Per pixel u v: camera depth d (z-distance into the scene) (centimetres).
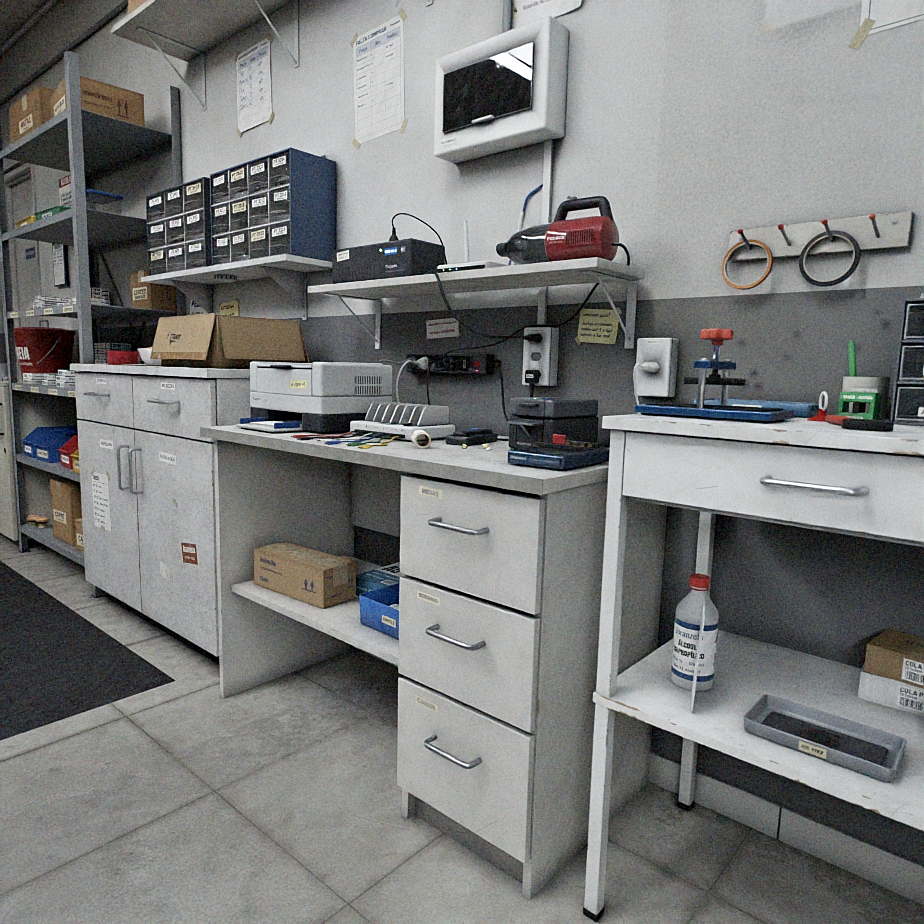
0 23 358.7
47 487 324.6
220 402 181.8
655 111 137.4
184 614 200.7
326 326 214.2
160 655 208.9
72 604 250.4
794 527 126.6
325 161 200.6
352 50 195.3
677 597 143.3
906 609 115.7
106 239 300.6
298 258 196.6
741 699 106.9
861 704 106.3
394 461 124.8
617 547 103.1
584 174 149.3
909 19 108.3
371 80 190.8
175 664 202.9
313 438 150.2
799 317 122.9
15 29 364.9
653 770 149.7
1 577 277.8
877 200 113.4
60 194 349.9
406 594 127.8
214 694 185.2
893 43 110.1
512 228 163.4
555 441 120.2
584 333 152.4
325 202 202.2
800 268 119.7
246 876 119.8
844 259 117.4
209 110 248.9
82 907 112.1
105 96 250.8
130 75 288.0
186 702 180.4
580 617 118.7
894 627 117.1
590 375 152.6
